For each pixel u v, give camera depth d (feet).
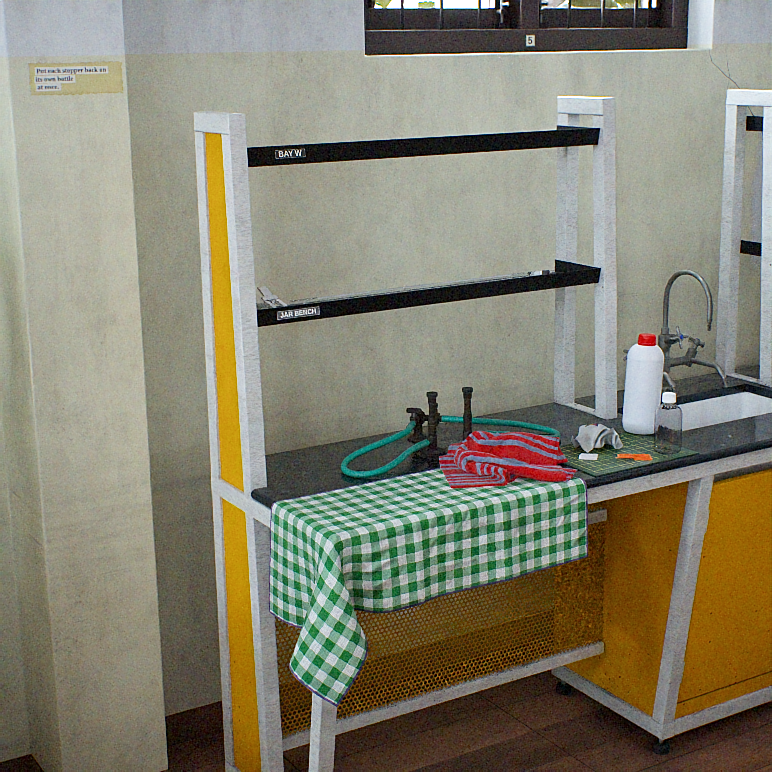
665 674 10.944
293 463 10.088
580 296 12.792
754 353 14.161
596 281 10.929
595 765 11.013
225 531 10.068
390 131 11.376
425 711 11.946
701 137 13.195
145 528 10.012
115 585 9.975
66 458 9.586
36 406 9.399
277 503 9.200
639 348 10.540
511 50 12.244
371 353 11.705
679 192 13.185
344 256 11.379
